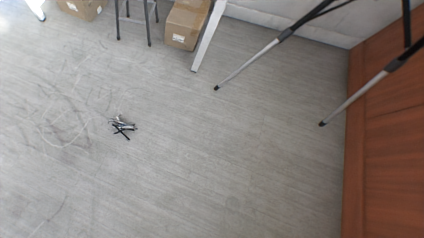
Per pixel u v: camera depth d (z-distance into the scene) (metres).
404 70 0.840
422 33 0.827
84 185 0.919
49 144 0.999
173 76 1.143
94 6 1.274
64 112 1.067
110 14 1.347
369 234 0.733
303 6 1.088
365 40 1.109
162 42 1.243
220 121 1.030
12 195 0.909
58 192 0.910
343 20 1.071
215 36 1.253
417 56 0.811
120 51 1.222
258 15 1.226
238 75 1.137
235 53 1.198
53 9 1.377
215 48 1.216
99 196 0.900
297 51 1.195
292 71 1.140
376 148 0.827
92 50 1.229
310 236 0.823
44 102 1.093
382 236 0.693
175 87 1.114
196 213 0.865
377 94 0.915
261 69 1.150
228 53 1.199
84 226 0.854
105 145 0.992
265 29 1.268
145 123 1.033
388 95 0.864
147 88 1.115
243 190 0.898
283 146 0.972
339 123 1.013
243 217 0.855
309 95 1.078
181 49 1.218
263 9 1.193
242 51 1.203
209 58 1.188
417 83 0.773
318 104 1.056
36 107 1.082
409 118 0.753
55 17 1.346
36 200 0.898
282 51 1.197
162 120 1.038
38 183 0.927
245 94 1.088
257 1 1.164
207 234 0.833
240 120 1.030
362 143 0.884
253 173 0.926
